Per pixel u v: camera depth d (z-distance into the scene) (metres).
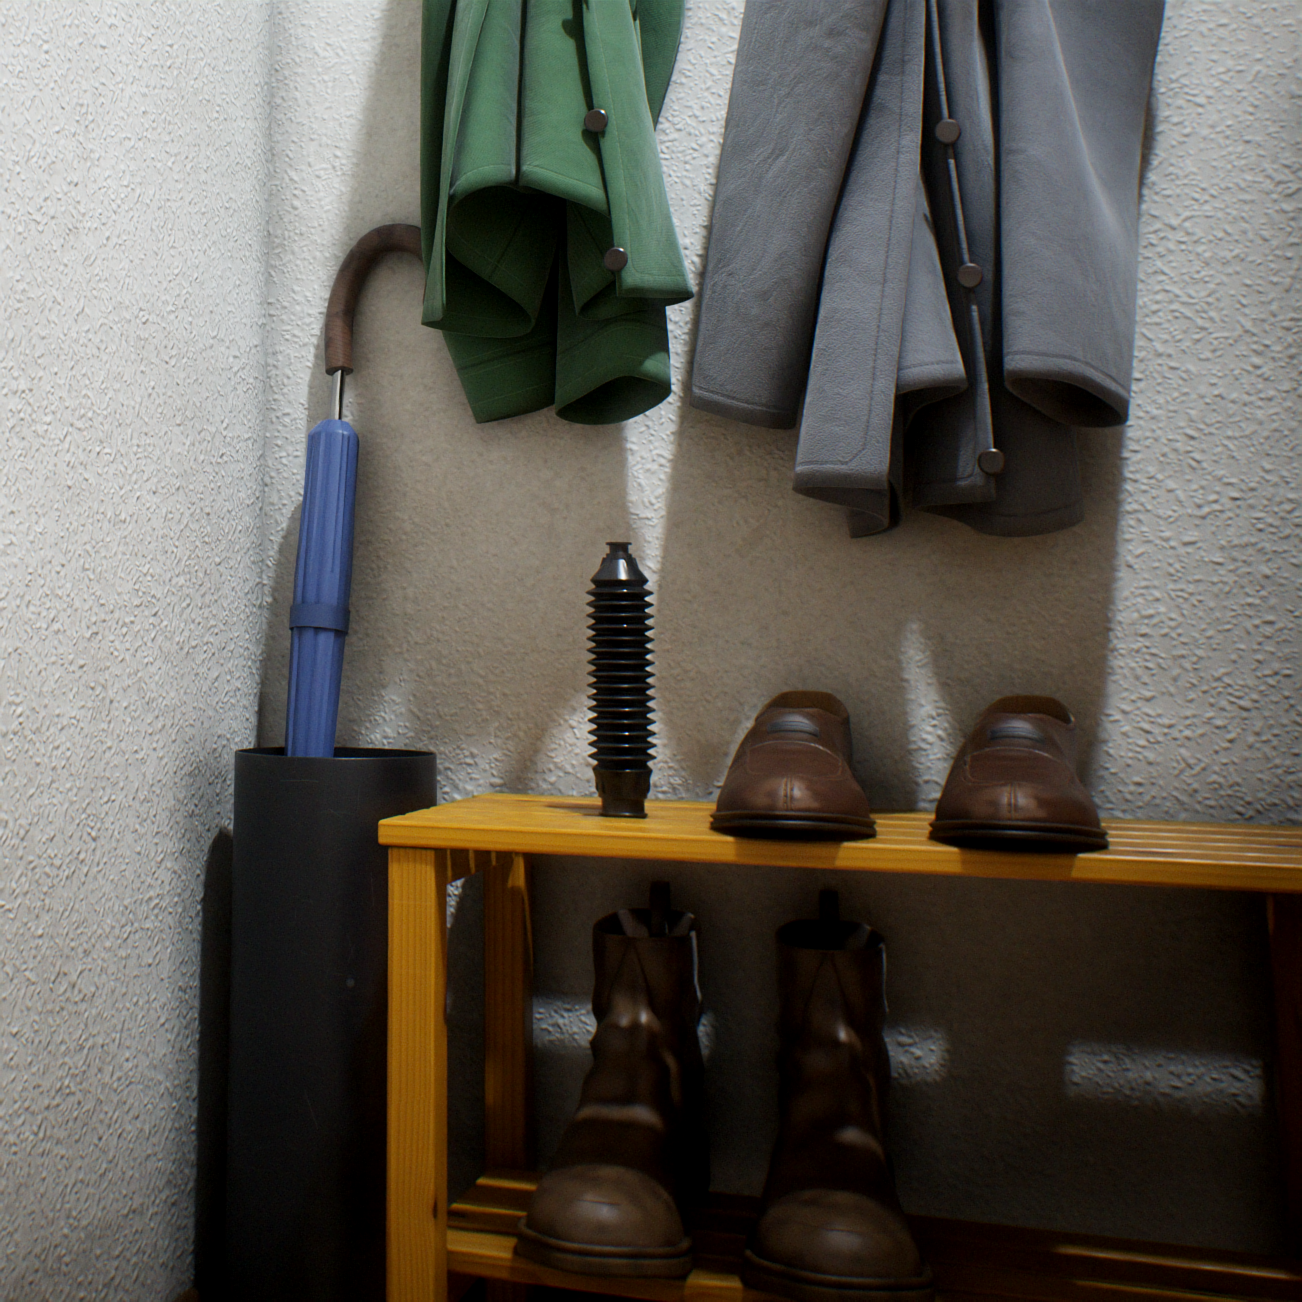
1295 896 1.138
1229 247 1.350
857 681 1.390
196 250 1.473
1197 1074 1.269
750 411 1.334
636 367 1.376
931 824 1.128
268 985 1.328
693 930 1.316
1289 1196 1.199
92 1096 1.240
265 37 1.640
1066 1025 1.302
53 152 1.254
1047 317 1.222
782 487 1.433
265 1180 1.305
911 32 1.296
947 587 1.379
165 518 1.394
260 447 1.581
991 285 1.287
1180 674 1.314
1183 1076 1.272
